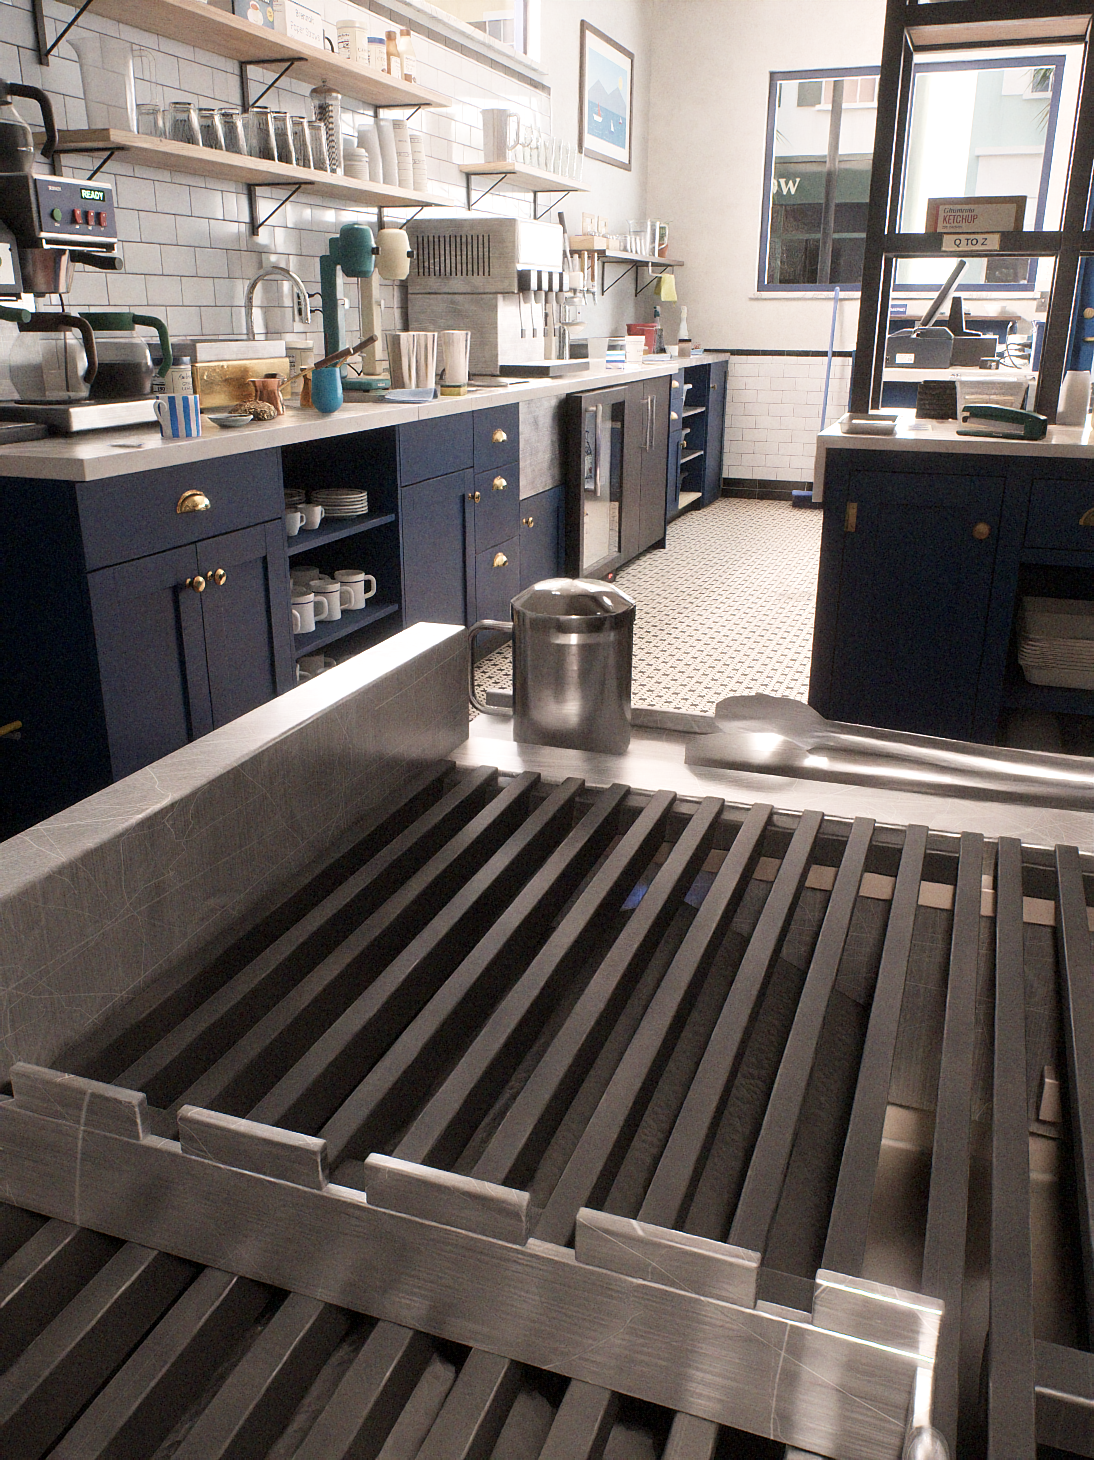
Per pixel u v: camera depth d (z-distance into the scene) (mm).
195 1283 291
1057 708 2349
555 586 668
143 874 413
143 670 2323
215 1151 282
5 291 2221
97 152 2789
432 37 4501
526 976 426
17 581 2189
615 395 4765
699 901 611
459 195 4879
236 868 468
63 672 2221
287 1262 286
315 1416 324
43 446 2222
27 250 2307
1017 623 2732
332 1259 280
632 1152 430
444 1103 358
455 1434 252
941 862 540
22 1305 292
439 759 632
